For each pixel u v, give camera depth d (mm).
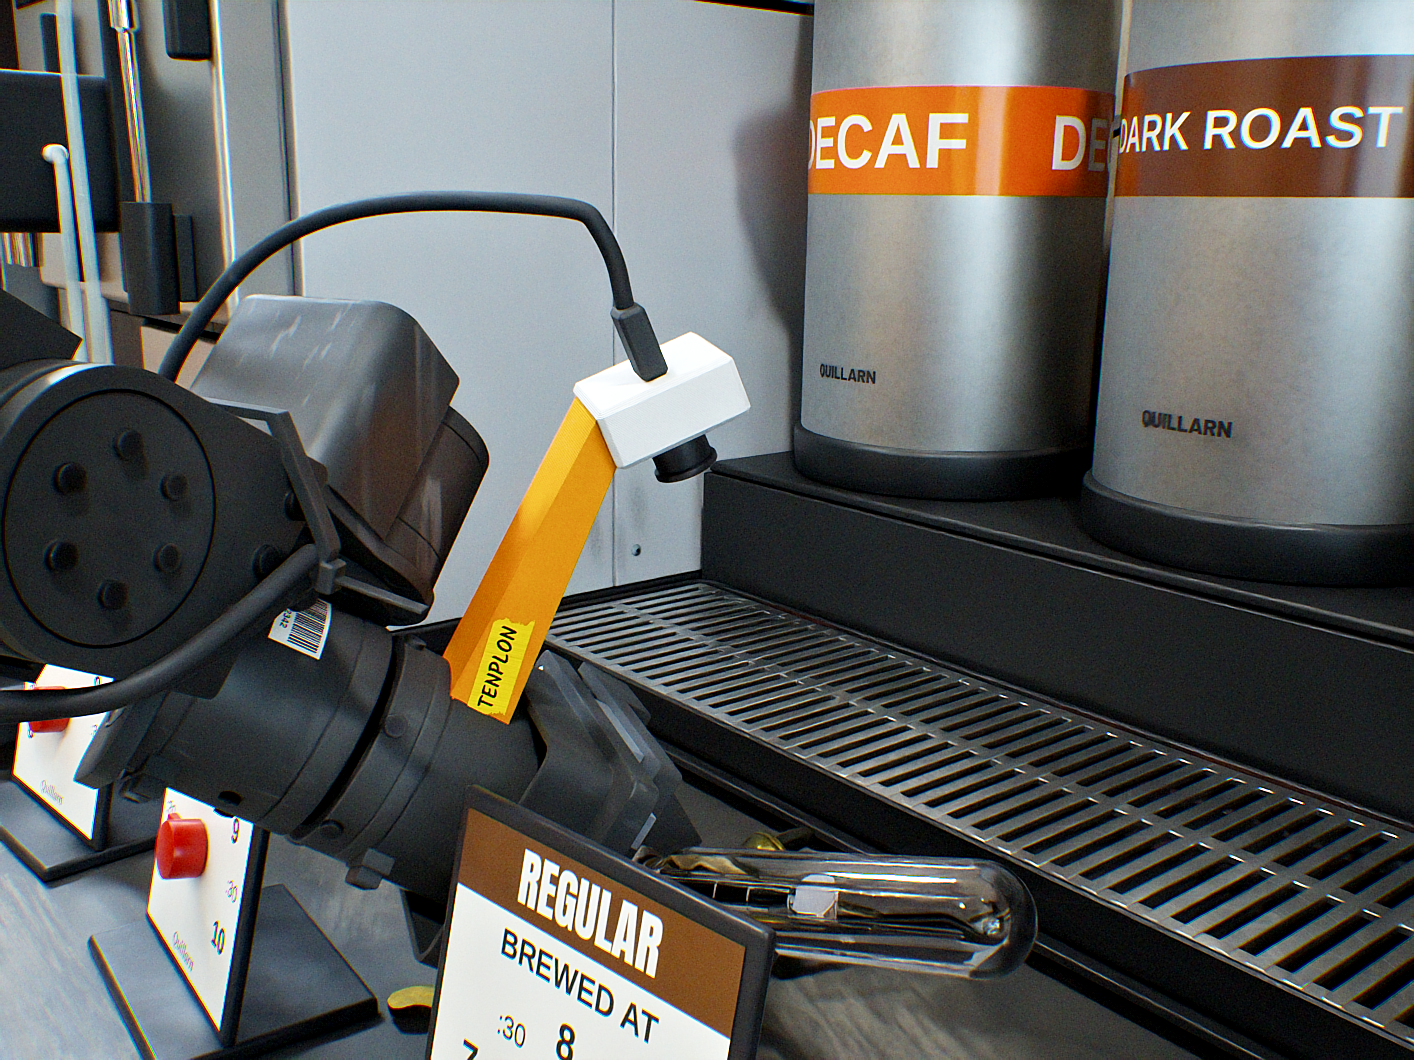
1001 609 629
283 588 285
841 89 682
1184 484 563
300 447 296
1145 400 574
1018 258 667
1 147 648
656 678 635
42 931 469
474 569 720
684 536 807
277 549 292
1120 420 591
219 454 277
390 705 330
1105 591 584
